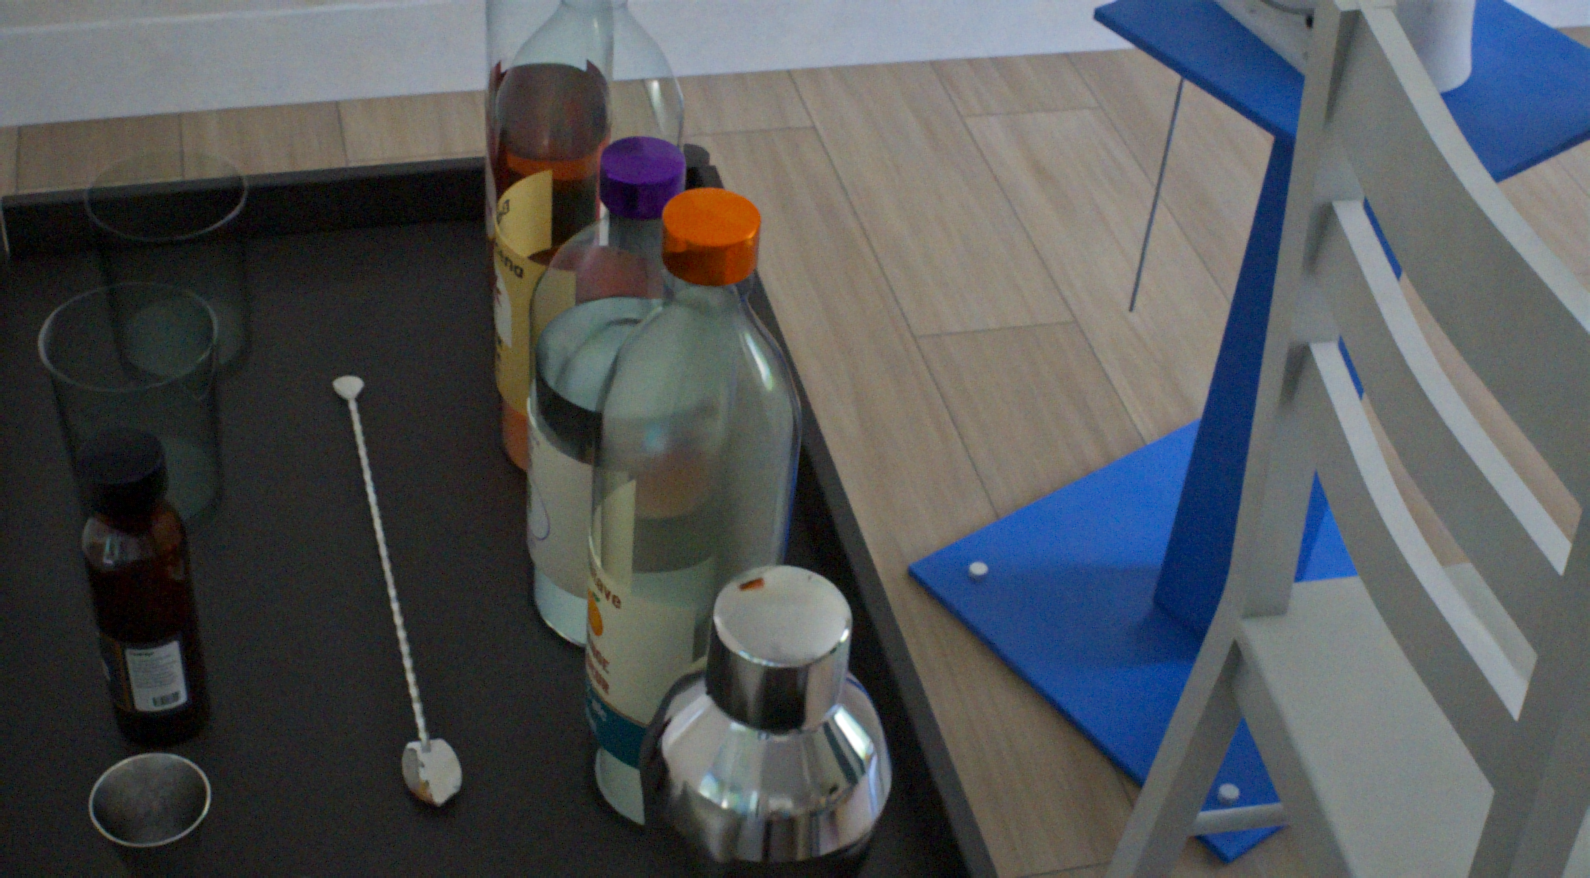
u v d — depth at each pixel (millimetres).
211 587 979
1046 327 2510
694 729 704
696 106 2814
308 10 2668
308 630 964
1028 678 2069
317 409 1079
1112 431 2375
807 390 2387
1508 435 2427
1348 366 1909
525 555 1012
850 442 2326
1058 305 2545
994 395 2407
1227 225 2703
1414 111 1115
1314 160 1264
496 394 1099
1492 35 1773
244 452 1050
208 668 941
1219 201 2744
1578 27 3196
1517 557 1077
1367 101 1182
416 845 878
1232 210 2730
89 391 1076
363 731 922
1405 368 1168
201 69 2680
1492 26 1785
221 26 2648
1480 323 1058
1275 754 1491
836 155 2752
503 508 1035
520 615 982
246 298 1143
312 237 1189
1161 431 2382
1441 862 1360
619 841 888
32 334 1106
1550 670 1043
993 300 2542
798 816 697
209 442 1054
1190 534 2075
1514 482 1095
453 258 1184
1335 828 1378
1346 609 1532
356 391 1086
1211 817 1694
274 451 1053
